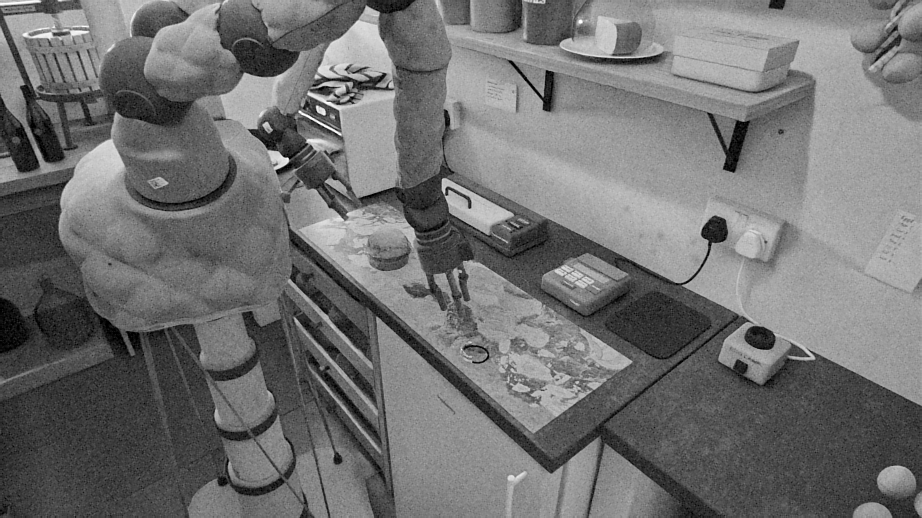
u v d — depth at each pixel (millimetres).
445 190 1529
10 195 1828
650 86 923
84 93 1943
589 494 1113
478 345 1102
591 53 1065
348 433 2041
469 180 1615
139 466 1918
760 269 1132
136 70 699
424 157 815
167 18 988
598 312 1202
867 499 823
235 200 882
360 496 1633
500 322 1169
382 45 1929
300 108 1210
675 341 1115
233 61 671
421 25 656
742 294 1185
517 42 1187
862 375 1048
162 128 757
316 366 2306
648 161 1253
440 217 917
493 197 1520
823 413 962
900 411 967
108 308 920
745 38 882
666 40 1121
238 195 884
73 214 837
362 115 1542
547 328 1153
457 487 1246
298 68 1188
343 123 1516
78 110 2286
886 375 1014
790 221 1052
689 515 1436
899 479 763
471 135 1718
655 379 1032
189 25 677
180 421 2087
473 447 1110
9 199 1831
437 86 726
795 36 942
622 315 1186
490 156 1683
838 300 1034
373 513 1771
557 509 1062
